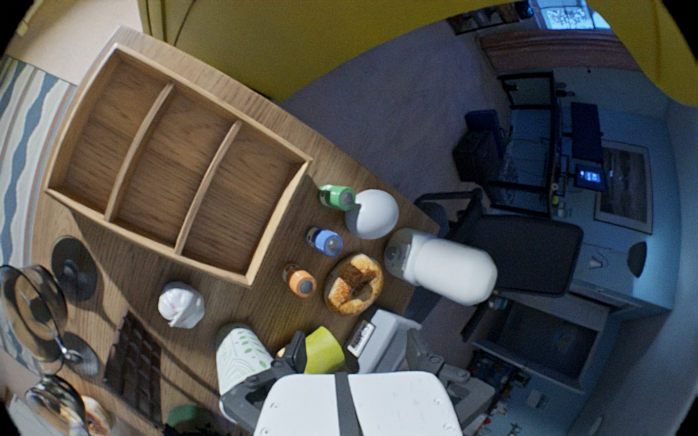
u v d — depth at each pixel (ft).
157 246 0.552
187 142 0.625
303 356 0.571
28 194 0.954
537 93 6.753
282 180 0.851
